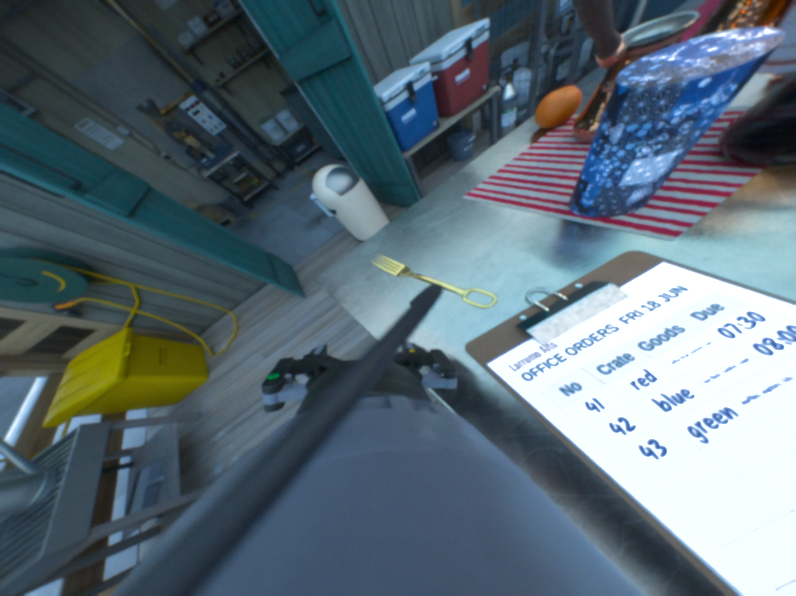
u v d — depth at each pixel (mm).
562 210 285
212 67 2658
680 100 150
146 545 1125
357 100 1101
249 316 1858
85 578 949
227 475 52
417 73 1197
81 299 1279
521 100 1737
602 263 233
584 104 384
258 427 1248
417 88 1256
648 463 149
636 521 141
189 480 1233
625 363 180
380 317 304
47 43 2069
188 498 1064
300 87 1235
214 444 1299
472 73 1370
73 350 1565
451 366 170
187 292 1683
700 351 168
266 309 1820
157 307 1641
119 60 2313
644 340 184
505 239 295
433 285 53
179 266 1535
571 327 207
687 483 139
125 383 1253
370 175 1675
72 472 902
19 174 680
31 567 720
